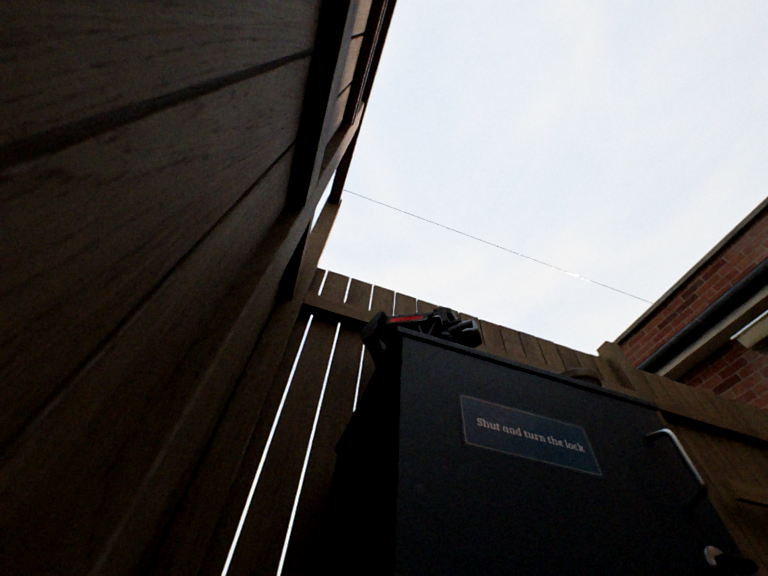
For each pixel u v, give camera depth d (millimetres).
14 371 122
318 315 1296
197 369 292
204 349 308
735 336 2424
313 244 1557
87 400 171
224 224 284
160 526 633
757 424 1876
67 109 111
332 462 930
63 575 184
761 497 1307
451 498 437
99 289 154
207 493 747
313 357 1159
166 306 226
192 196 214
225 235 295
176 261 220
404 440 473
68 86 109
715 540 537
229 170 259
